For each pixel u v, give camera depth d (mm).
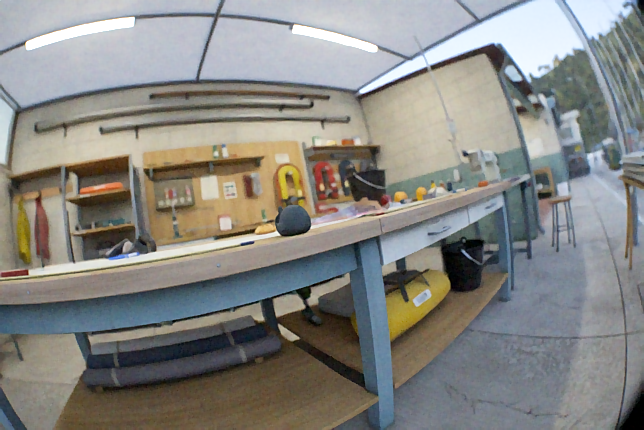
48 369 903
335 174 4071
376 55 3295
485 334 1014
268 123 3669
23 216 1800
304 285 614
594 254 1016
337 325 1322
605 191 2373
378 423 644
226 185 3242
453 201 845
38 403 491
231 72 3261
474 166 1739
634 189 774
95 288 339
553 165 4418
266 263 499
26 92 1653
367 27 2573
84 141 2424
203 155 3154
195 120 3106
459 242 1475
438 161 3381
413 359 795
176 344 1051
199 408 667
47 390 659
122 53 2047
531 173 2176
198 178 3087
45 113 2109
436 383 811
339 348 1050
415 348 870
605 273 714
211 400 725
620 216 1156
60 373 919
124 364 857
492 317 1144
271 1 1982
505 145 2402
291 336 1729
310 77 3835
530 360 620
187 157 3054
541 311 906
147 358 926
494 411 482
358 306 711
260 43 2691
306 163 3842
